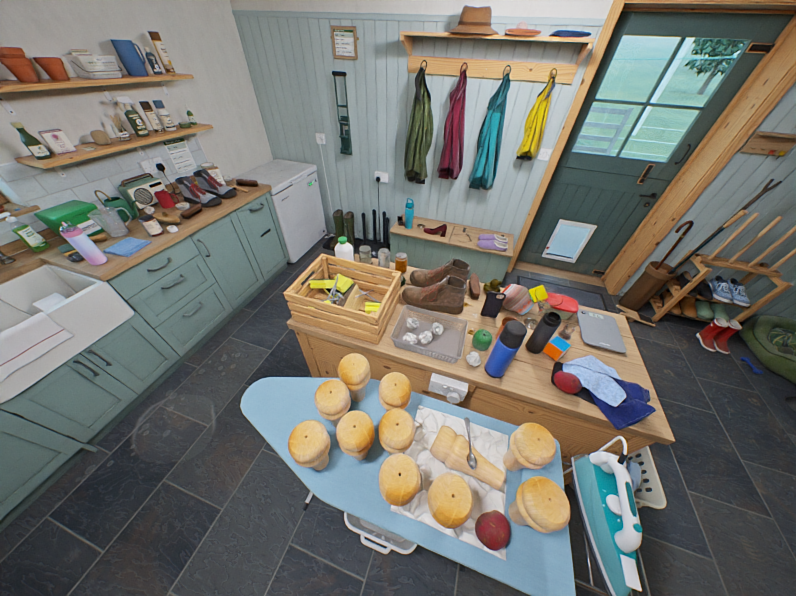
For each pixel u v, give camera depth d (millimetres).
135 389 1637
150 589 1163
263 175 2514
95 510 1348
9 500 1232
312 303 1046
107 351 1459
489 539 610
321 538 1304
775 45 1603
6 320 1341
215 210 1861
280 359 2030
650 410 884
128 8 1609
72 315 1262
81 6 1438
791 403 1896
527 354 1091
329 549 1276
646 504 1242
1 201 1440
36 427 1258
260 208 2171
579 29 1664
